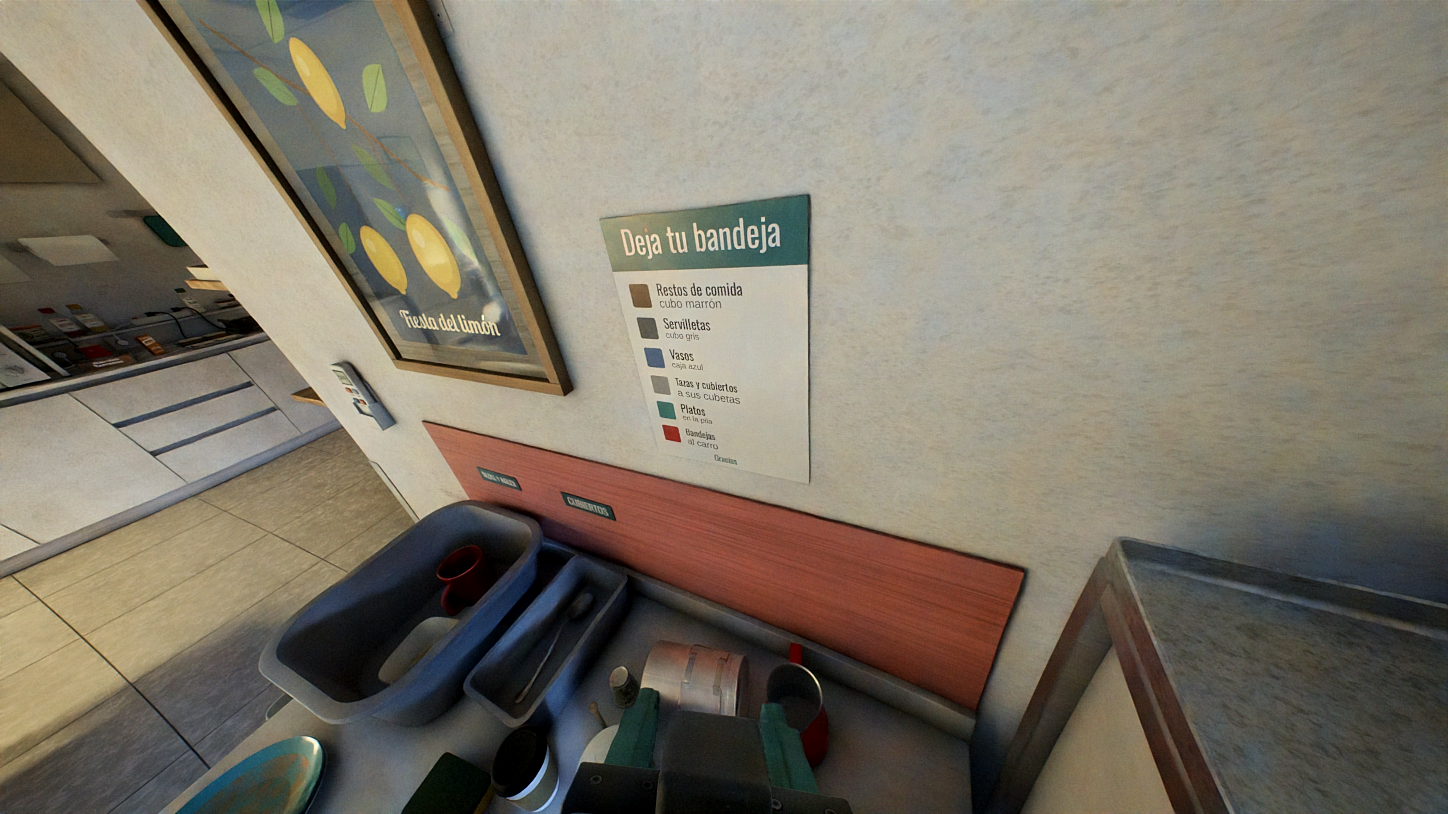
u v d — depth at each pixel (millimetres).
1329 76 220
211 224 814
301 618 741
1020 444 354
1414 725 231
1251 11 218
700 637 741
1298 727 230
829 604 578
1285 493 304
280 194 624
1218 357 279
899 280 328
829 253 340
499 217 462
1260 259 252
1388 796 214
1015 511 388
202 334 3396
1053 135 256
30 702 2022
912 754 577
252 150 596
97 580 2593
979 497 396
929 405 370
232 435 3264
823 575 551
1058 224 274
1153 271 269
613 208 409
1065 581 404
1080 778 357
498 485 885
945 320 328
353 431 1125
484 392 715
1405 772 219
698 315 426
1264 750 224
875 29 265
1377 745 226
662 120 346
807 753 554
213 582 2412
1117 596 288
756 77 303
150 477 3019
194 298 3406
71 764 1765
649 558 751
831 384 401
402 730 705
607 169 391
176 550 2699
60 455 2778
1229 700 239
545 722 649
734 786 119
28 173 2963
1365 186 231
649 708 212
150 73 637
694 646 653
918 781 556
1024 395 333
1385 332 252
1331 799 212
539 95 385
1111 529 361
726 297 400
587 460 674
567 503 781
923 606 497
